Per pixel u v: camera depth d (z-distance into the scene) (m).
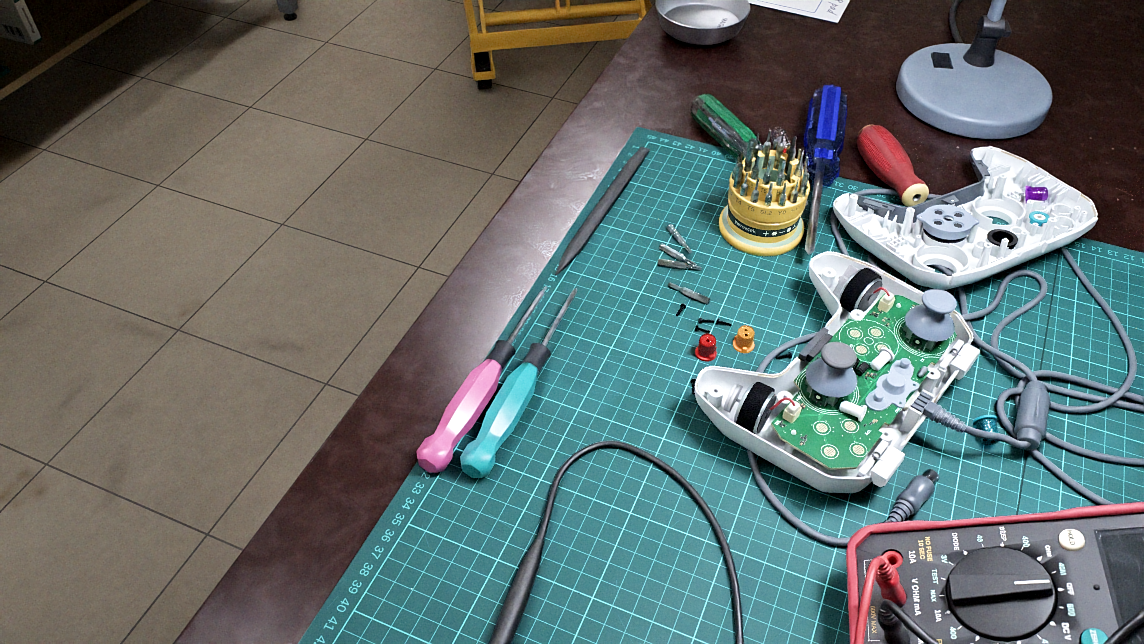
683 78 0.741
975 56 0.719
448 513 0.462
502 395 0.496
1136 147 0.680
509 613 0.415
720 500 0.468
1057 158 0.670
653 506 0.466
